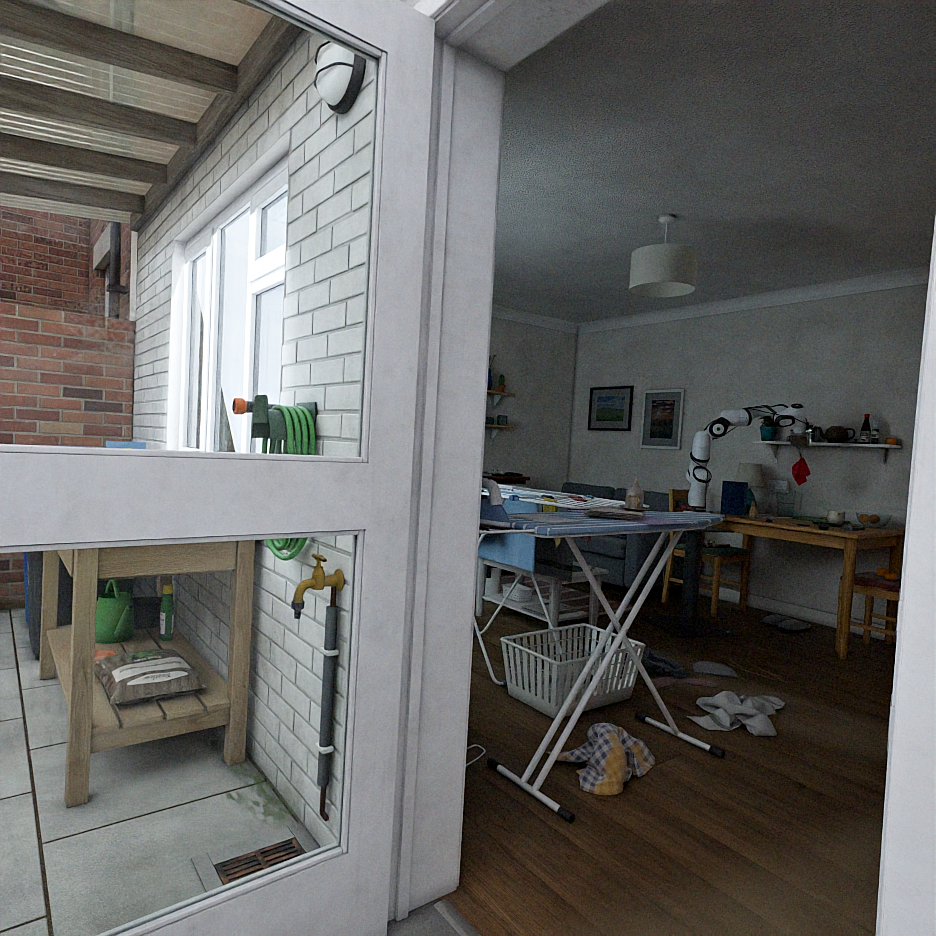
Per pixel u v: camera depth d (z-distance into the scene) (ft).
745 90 7.360
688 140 8.561
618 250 13.300
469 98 4.947
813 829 6.639
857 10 6.022
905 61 6.734
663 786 7.283
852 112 7.721
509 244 13.291
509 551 10.585
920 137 8.235
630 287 11.299
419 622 4.958
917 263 13.217
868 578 12.606
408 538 4.892
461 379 5.083
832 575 14.901
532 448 20.615
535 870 5.719
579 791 7.065
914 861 2.121
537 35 4.657
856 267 13.660
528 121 8.280
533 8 4.380
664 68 7.018
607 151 8.981
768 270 14.166
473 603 5.342
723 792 7.239
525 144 8.904
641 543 15.858
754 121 8.013
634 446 19.471
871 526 14.057
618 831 6.374
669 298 17.115
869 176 9.380
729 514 15.020
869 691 10.785
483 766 7.483
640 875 5.742
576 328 21.319
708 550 15.320
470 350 5.116
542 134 8.598
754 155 8.892
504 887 5.480
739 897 5.547
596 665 9.137
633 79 7.247
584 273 15.146
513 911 5.209
